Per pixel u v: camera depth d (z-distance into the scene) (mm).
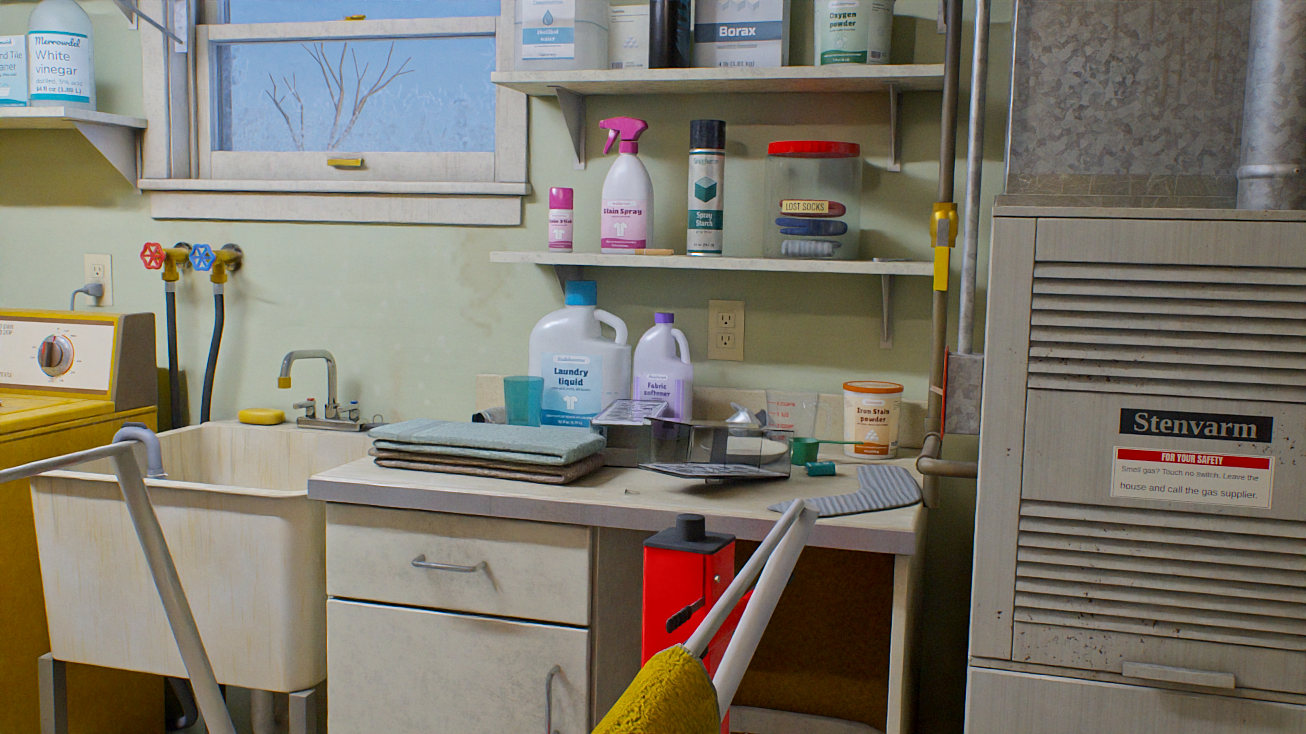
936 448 1587
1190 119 1496
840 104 2111
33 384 2378
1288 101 1356
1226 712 1347
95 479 1912
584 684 1704
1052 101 1540
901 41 2071
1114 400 1346
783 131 2144
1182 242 1309
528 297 2315
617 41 2101
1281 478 1306
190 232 2513
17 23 2579
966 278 1466
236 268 2482
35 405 2227
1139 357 1333
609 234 2125
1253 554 1326
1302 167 1356
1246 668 1337
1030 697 1407
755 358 2202
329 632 1814
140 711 2434
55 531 1970
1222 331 1306
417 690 1782
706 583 1025
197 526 1888
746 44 2036
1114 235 1328
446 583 1749
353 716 1818
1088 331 1351
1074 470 1366
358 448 2342
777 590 613
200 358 2538
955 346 2099
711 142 2042
